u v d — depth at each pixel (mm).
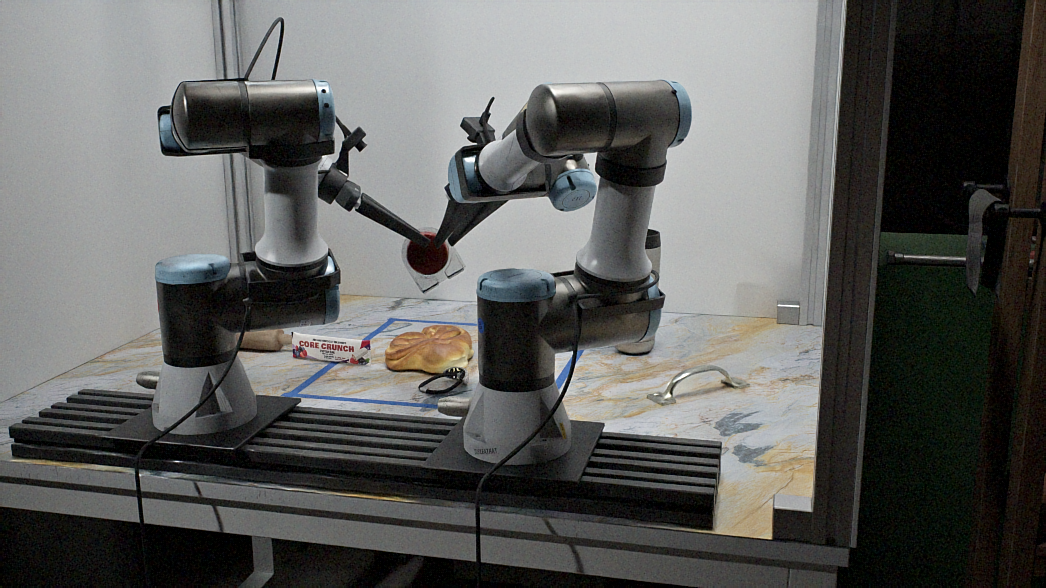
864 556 2322
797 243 1894
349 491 1211
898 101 5576
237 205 2115
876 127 968
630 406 1482
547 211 1993
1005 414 1891
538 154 1110
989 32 5400
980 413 2191
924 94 5539
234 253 2132
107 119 1723
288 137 1194
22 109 1529
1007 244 1827
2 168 1495
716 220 1920
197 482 1246
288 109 1181
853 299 1011
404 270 2094
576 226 1986
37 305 1581
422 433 1298
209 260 1273
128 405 1395
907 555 2300
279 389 1565
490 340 1164
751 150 1875
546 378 1181
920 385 2205
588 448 1213
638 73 1891
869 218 988
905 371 2205
